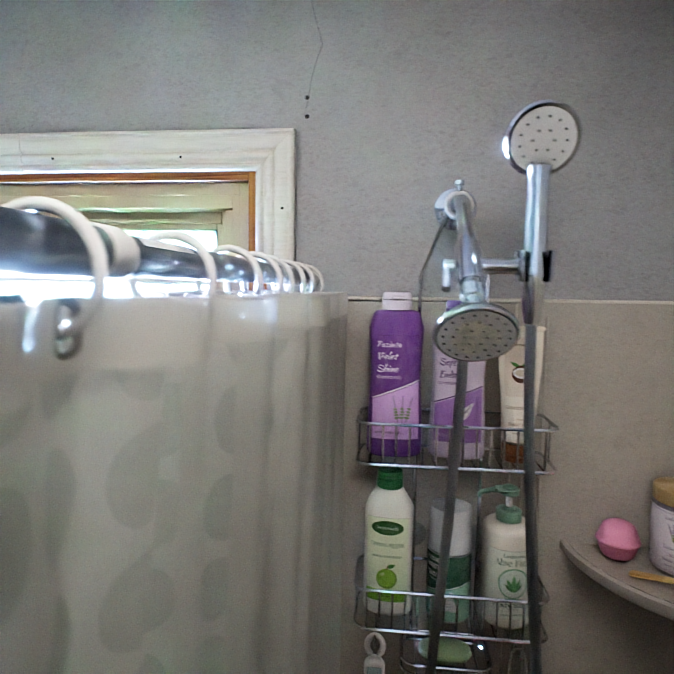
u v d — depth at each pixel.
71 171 0.884
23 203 0.219
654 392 0.817
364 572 0.820
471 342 0.589
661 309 0.806
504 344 0.588
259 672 0.662
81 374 0.305
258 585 0.516
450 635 0.765
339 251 0.856
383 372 0.774
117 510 0.324
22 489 0.230
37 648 0.250
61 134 0.871
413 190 0.835
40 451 0.248
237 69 0.848
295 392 0.636
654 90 0.785
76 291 0.981
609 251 0.811
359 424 0.805
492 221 0.826
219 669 0.509
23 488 0.231
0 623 0.227
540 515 0.853
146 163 0.870
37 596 0.247
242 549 0.508
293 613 0.919
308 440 0.801
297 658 0.926
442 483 0.867
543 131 0.613
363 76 0.828
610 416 0.827
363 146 0.837
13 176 0.902
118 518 0.325
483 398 0.775
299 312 0.499
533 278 0.633
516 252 0.640
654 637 0.850
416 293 0.848
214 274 0.347
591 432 0.833
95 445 0.314
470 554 0.791
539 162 0.630
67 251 0.223
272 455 0.507
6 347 0.214
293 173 0.838
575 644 0.865
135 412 0.323
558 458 0.842
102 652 0.328
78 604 0.317
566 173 0.808
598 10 0.783
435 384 0.782
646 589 0.721
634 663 0.857
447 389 0.771
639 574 0.744
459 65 0.811
